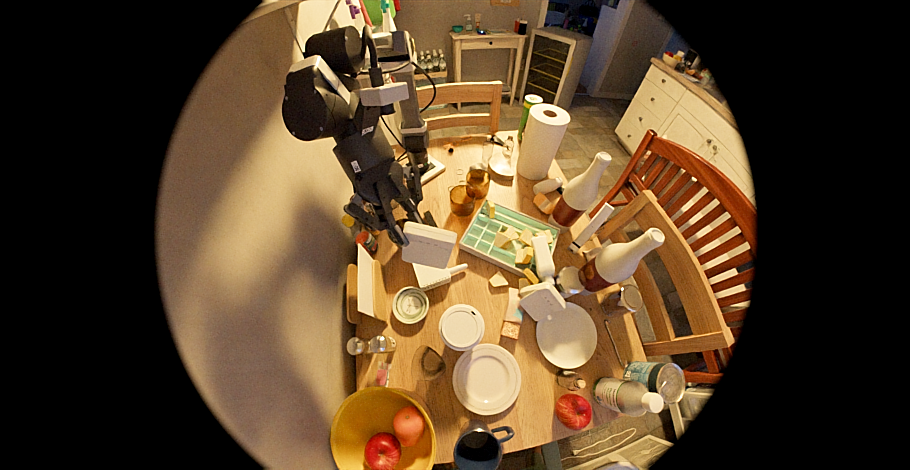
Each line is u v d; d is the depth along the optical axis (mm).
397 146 862
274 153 314
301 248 373
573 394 383
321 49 185
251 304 236
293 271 340
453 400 424
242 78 229
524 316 512
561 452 824
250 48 233
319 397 324
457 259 598
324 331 398
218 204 203
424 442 353
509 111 2287
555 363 440
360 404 378
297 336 315
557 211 568
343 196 590
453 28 1654
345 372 436
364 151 241
